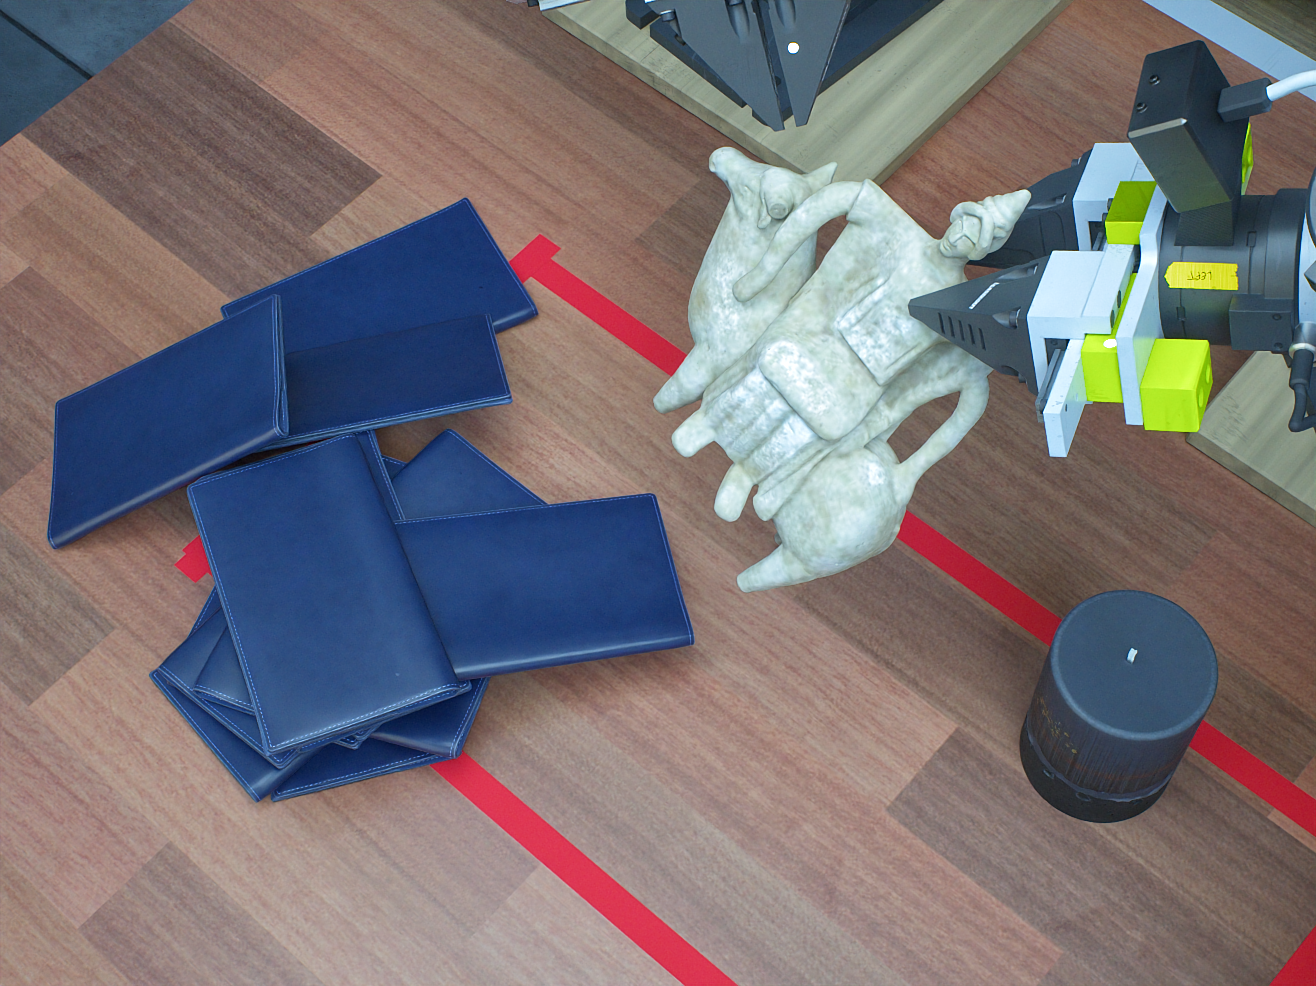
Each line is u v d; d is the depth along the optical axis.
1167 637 0.911
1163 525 1.054
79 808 0.981
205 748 0.996
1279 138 1.185
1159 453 1.076
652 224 1.157
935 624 1.026
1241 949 0.939
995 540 1.051
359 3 1.247
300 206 1.167
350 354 1.086
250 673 0.945
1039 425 1.086
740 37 0.820
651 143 1.188
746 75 0.828
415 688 0.943
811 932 0.946
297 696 0.939
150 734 1.000
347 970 0.939
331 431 1.027
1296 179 1.170
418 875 0.962
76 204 1.170
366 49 1.228
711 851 0.967
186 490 1.002
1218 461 1.070
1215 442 1.061
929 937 0.944
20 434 1.090
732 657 1.018
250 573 0.973
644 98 1.205
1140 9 1.238
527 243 1.152
